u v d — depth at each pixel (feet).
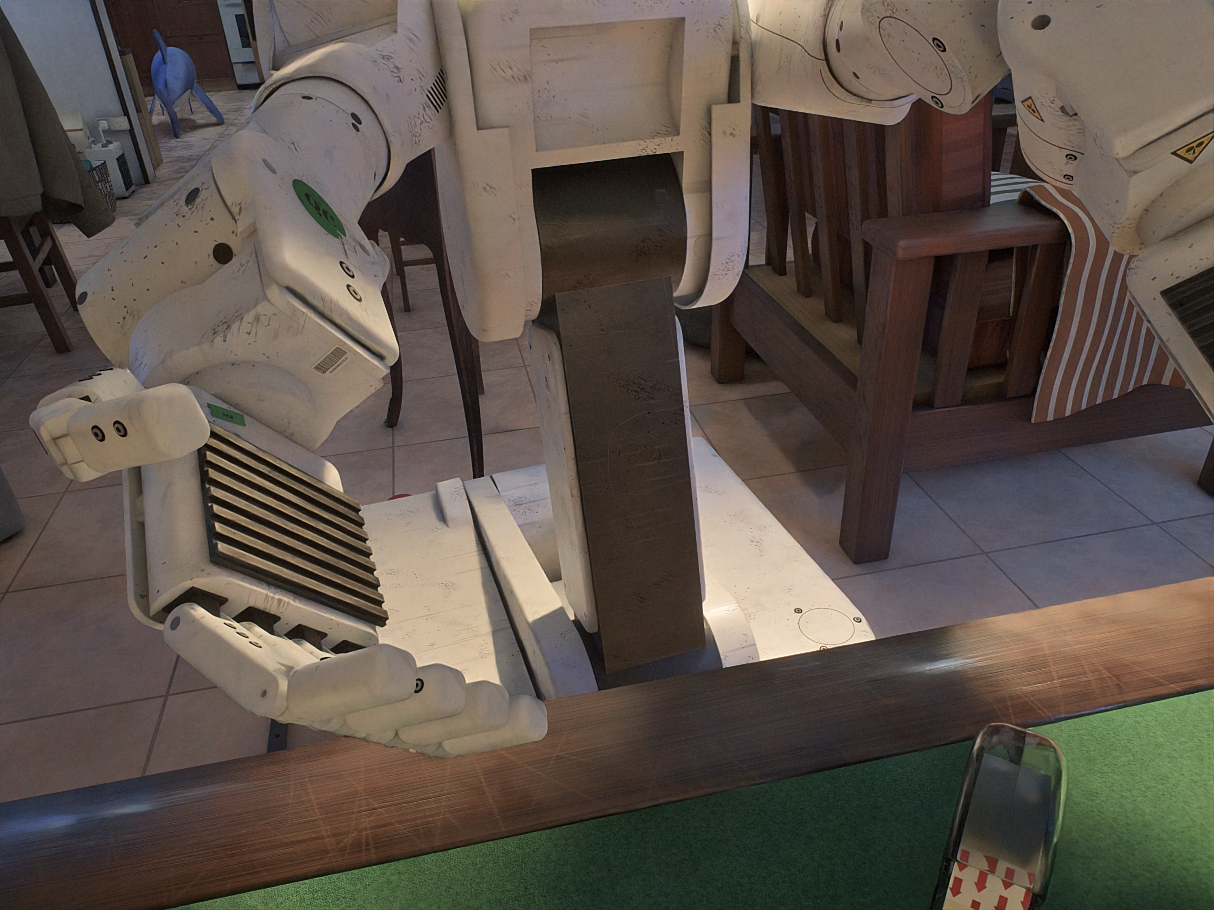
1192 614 1.295
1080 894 0.935
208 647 0.749
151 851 1.027
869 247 5.119
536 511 3.792
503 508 3.569
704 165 2.181
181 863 1.012
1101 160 1.167
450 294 5.398
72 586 5.386
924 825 1.014
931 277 4.364
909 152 4.359
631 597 2.499
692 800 1.056
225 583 0.813
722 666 2.613
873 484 4.949
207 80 23.906
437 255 5.348
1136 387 5.086
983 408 4.929
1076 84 1.125
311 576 0.916
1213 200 1.117
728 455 6.391
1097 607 1.317
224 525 0.841
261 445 0.995
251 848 1.025
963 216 4.426
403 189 5.444
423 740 0.792
